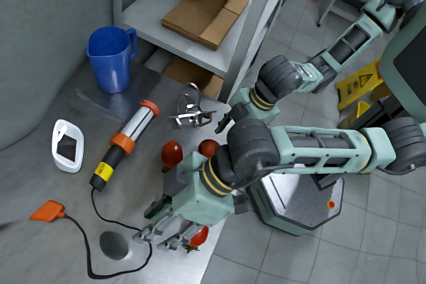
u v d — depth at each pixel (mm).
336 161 460
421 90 709
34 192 539
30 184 545
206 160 426
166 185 400
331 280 1433
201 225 432
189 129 796
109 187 631
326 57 833
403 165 485
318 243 1567
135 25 880
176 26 897
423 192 2043
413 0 704
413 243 1722
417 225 1834
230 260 1367
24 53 500
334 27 2988
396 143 489
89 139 680
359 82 2186
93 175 592
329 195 1487
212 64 890
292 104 2138
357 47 812
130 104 780
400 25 737
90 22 751
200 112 744
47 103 650
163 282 530
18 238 502
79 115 705
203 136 797
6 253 493
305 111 2139
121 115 752
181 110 823
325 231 1625
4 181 542
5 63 483
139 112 722
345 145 465
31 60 522
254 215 1552
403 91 757
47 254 494
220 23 966
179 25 895
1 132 549
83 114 711
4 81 497
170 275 552
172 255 589
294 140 429
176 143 694
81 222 536
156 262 562
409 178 2083
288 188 1434
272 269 1399
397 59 761
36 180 551
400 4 731
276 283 1351
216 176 406
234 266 1352
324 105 2245
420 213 1910
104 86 747
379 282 1469
